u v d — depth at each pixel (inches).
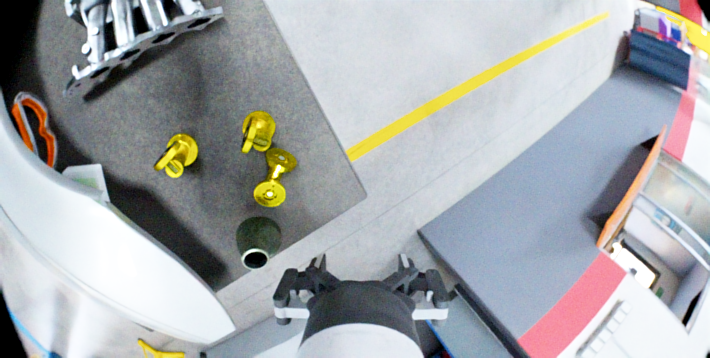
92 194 8.21
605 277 45.14
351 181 21.18
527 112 74.59
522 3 53.68
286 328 67.30
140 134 12.74
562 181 68.58
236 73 13.90
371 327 4.97
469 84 60.22
